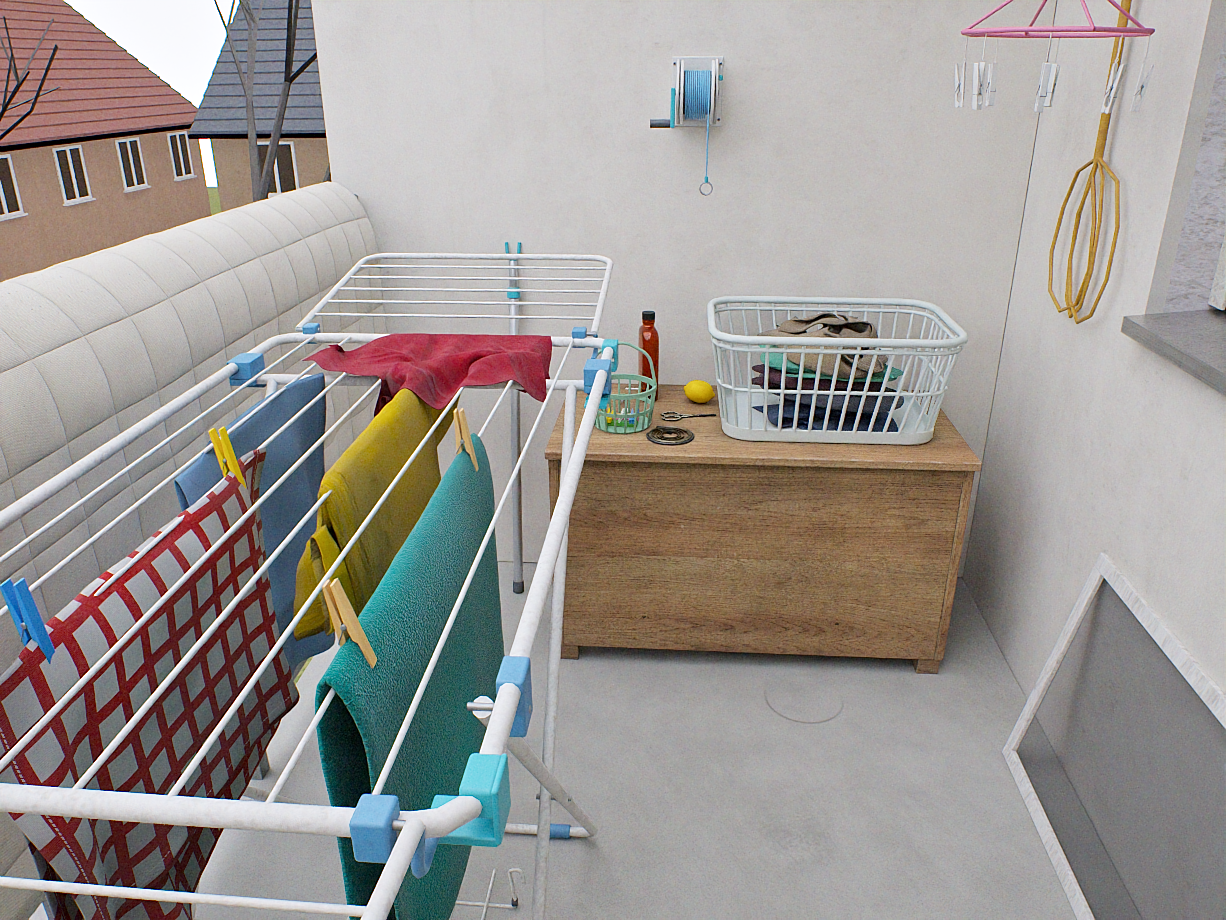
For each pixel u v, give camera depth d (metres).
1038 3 1.934
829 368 1.930
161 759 0.802
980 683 2.061
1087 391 1.754
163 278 1.308
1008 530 2.160
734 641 2.093
